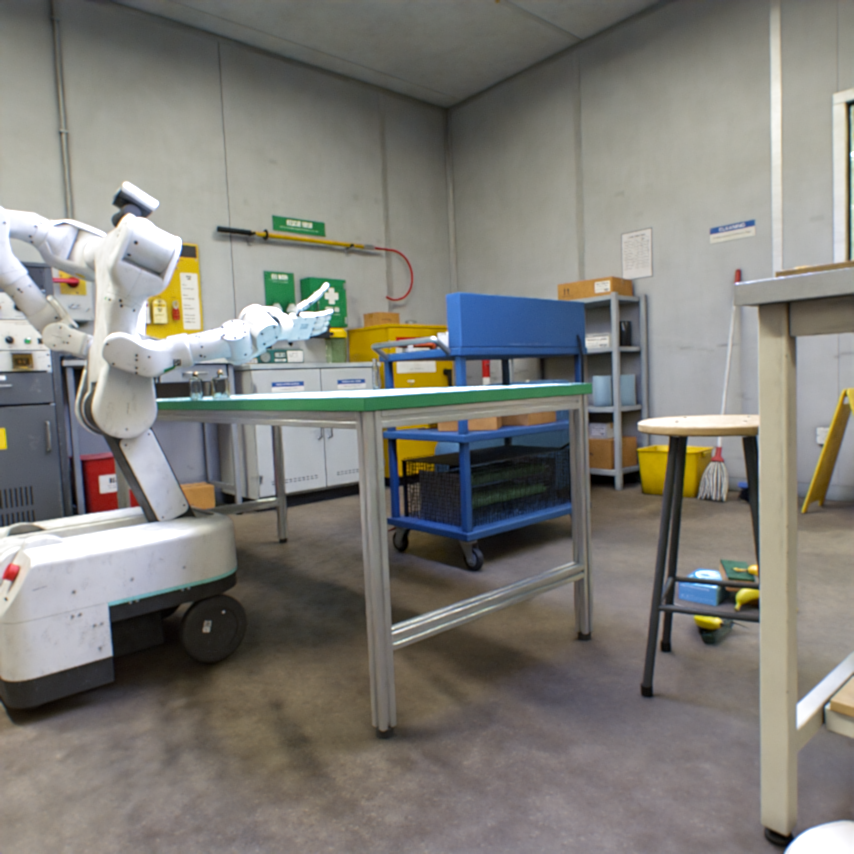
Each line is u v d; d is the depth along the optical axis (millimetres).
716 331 3929
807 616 1915
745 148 3716
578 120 4524
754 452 1394
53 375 3023
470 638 1869
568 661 1689
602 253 4472
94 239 1917
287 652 1828
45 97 3547
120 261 1574
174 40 3991
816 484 3237
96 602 1557
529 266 4956
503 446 3190
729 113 3766
